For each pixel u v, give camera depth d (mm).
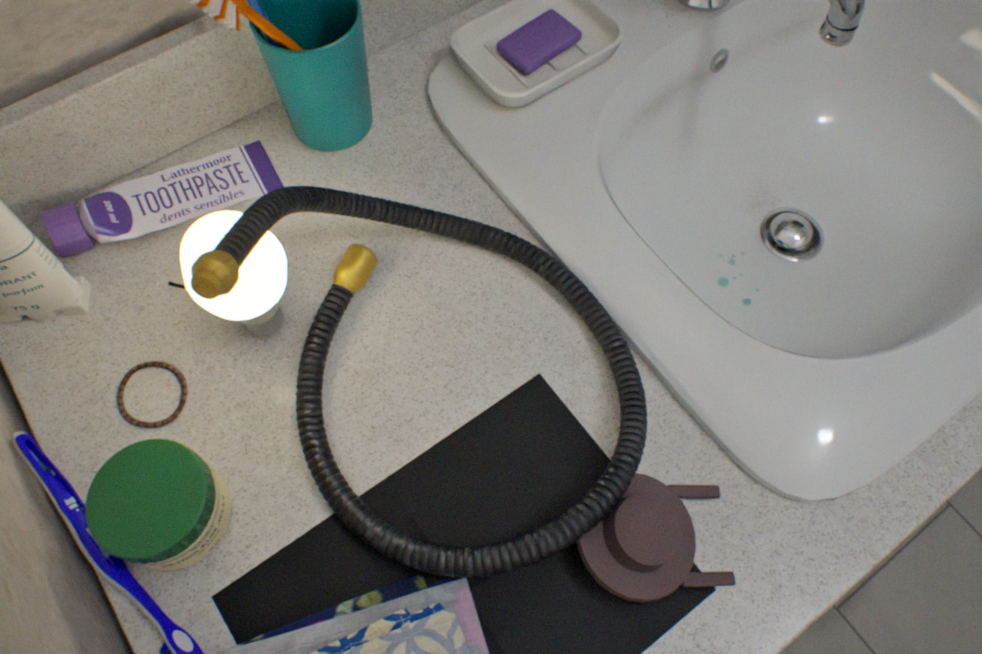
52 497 426
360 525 421
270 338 492
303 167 555
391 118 577
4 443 439
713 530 440
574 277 497
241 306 415
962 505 1310
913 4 672
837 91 735
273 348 488
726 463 458
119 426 463
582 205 528
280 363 484
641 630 413
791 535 439
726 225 701
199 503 395
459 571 401
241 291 408
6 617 326
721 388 467
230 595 418
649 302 494
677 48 609
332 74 489
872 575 1257
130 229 512
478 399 475
